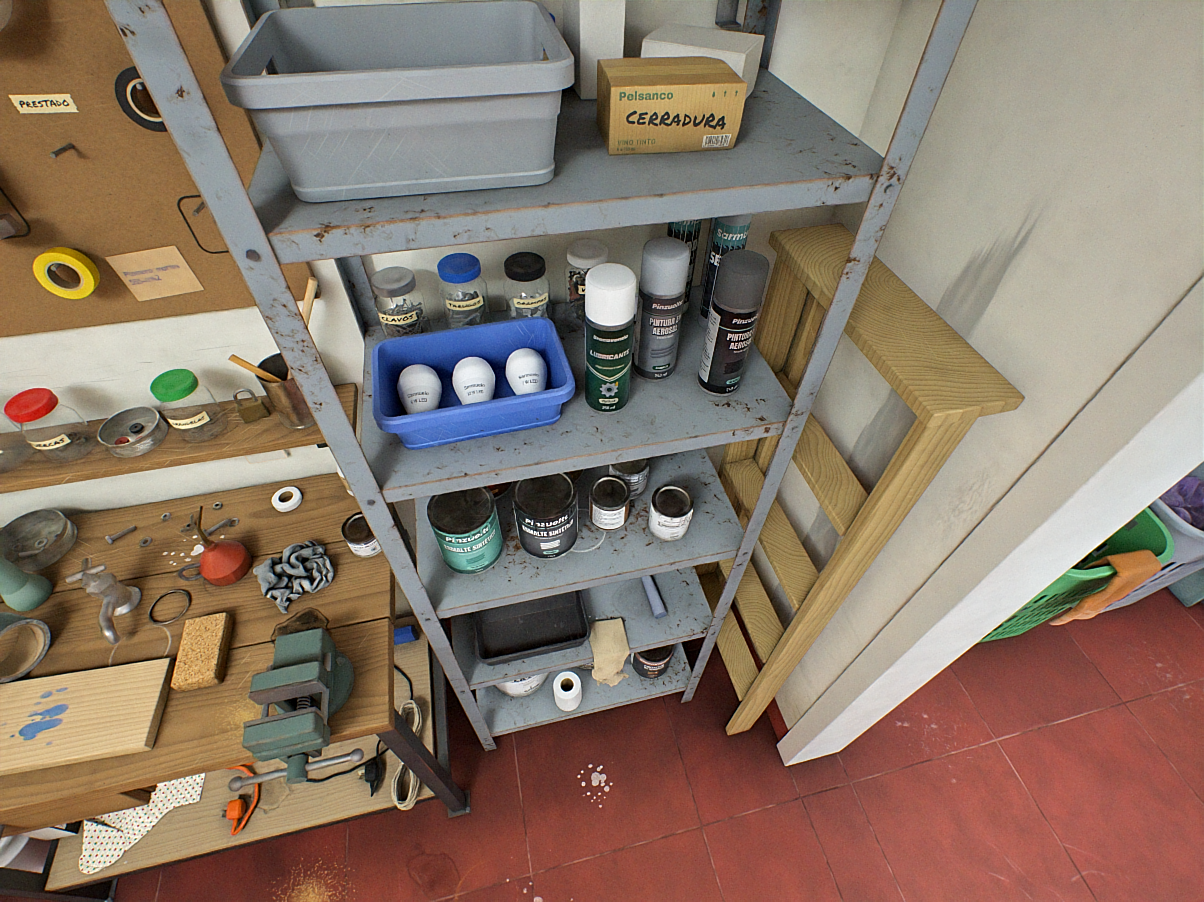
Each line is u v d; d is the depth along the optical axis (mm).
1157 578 1678
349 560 1036
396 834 1484
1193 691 1744
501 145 485
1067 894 1416
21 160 665
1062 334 638
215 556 968
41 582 969
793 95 686
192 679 866
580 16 603
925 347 722
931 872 1444
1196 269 508
